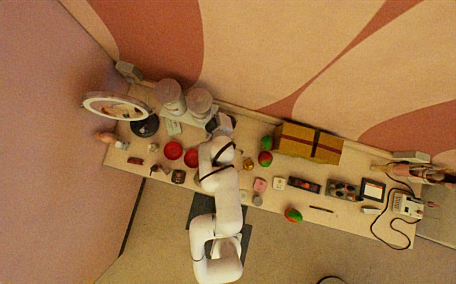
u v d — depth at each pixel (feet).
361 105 2.087
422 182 3.424
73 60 2.096
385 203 3.556
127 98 2.107
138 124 3.263
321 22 1.212
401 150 3.160
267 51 1.644
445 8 0.940
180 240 5.718
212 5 1.323
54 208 2.427
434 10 0.963
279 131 3.195
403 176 3.642
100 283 5.420
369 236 3.465
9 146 1.692
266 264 5.844
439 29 1.049
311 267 5.943
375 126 2.519
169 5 1.435
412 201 3.300
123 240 5.318
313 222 3.410
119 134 3.299
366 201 3.530
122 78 3.114
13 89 1.599
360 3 1.031
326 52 1.456
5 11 1.399
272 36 1.453
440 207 3.529
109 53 2.619
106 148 3.222
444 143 2.445
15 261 2.073
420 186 3.648
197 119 2.901
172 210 5.791
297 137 3.008
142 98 3.397
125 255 5.550
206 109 2.486
